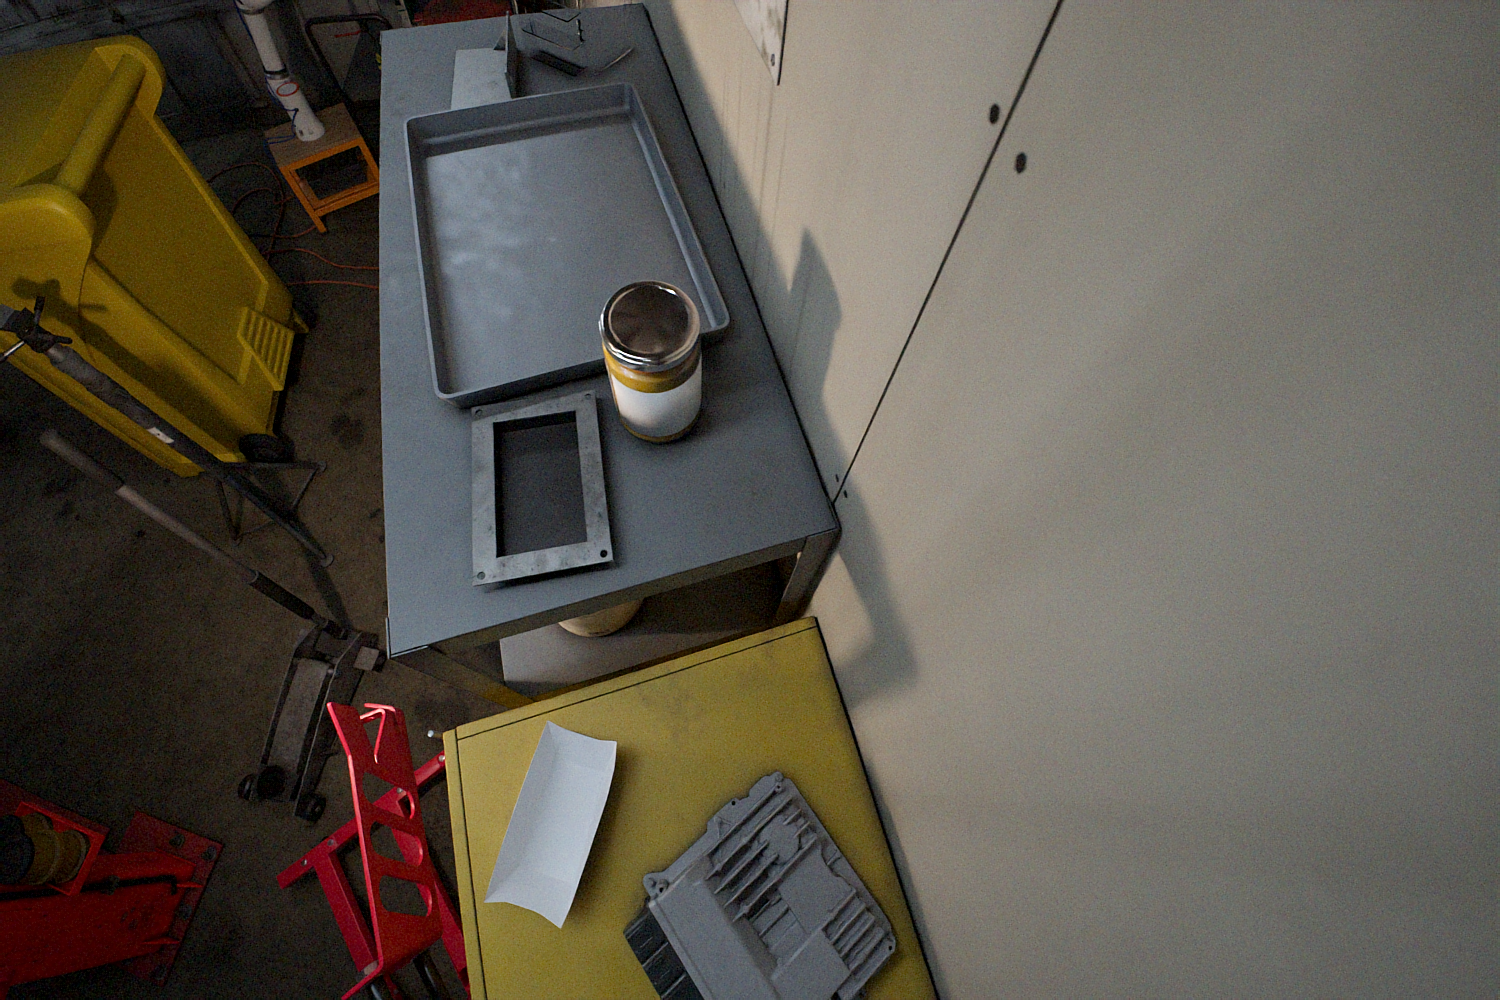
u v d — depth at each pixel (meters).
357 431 2.518
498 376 0.535
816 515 0.510
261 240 2.912
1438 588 0.117
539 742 0.540
